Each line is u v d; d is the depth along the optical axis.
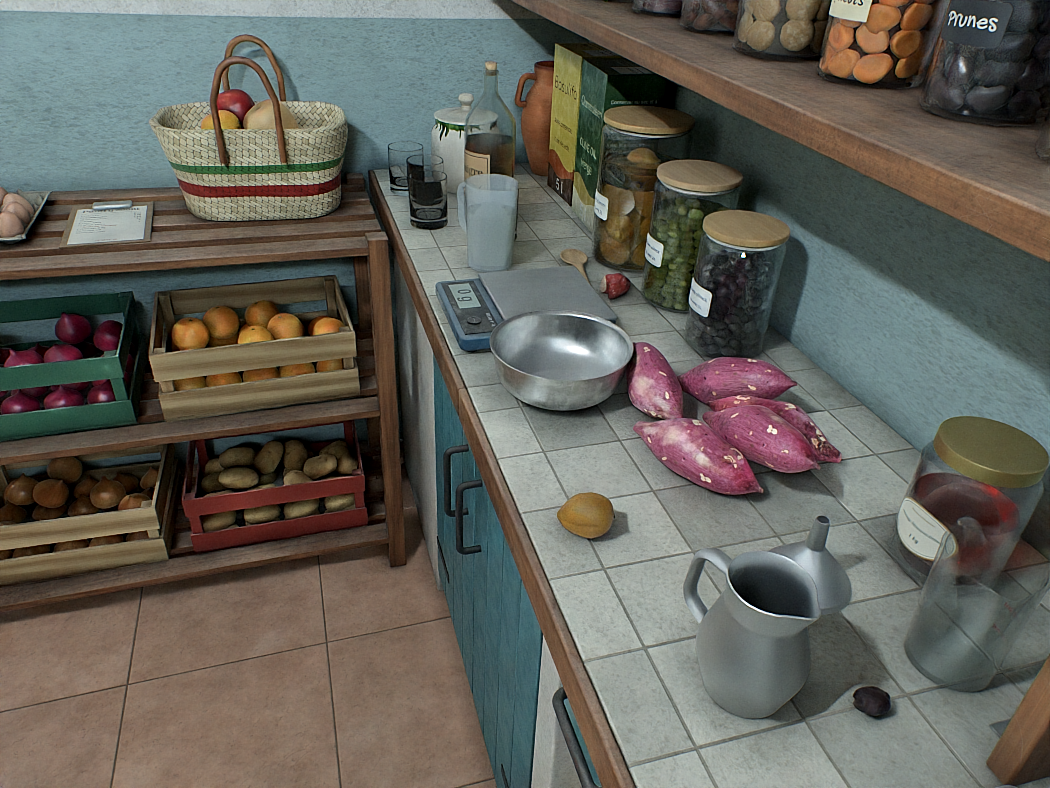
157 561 1.828
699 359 1.161
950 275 0.912
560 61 1.638
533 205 1.692
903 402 1.007
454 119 1.656
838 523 0.868
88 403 1.618
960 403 0.921
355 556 2.005
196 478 1.990
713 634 0.639
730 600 0.617
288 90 1.716
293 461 1.973
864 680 0.696
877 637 0.737
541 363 1.113
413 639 1.794
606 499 0.820
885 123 0.663
